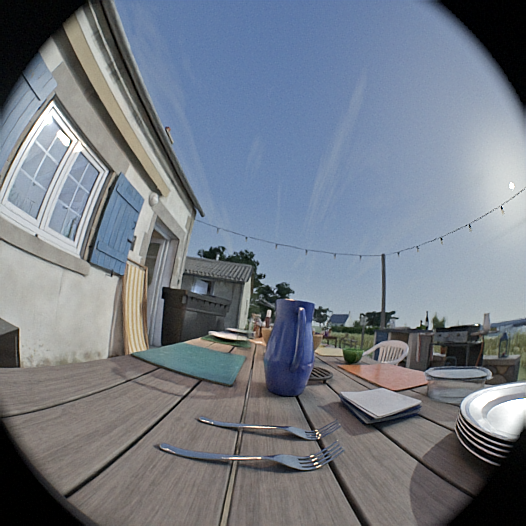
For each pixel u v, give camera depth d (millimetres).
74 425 91
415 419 203
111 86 1031
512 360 688
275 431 219
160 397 245
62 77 490
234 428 213
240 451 164
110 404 166
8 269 523
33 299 801
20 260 652
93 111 1062
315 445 184
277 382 365
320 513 75
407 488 72
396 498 66
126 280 2274
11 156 352
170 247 3877
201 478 108
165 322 2773
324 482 114
